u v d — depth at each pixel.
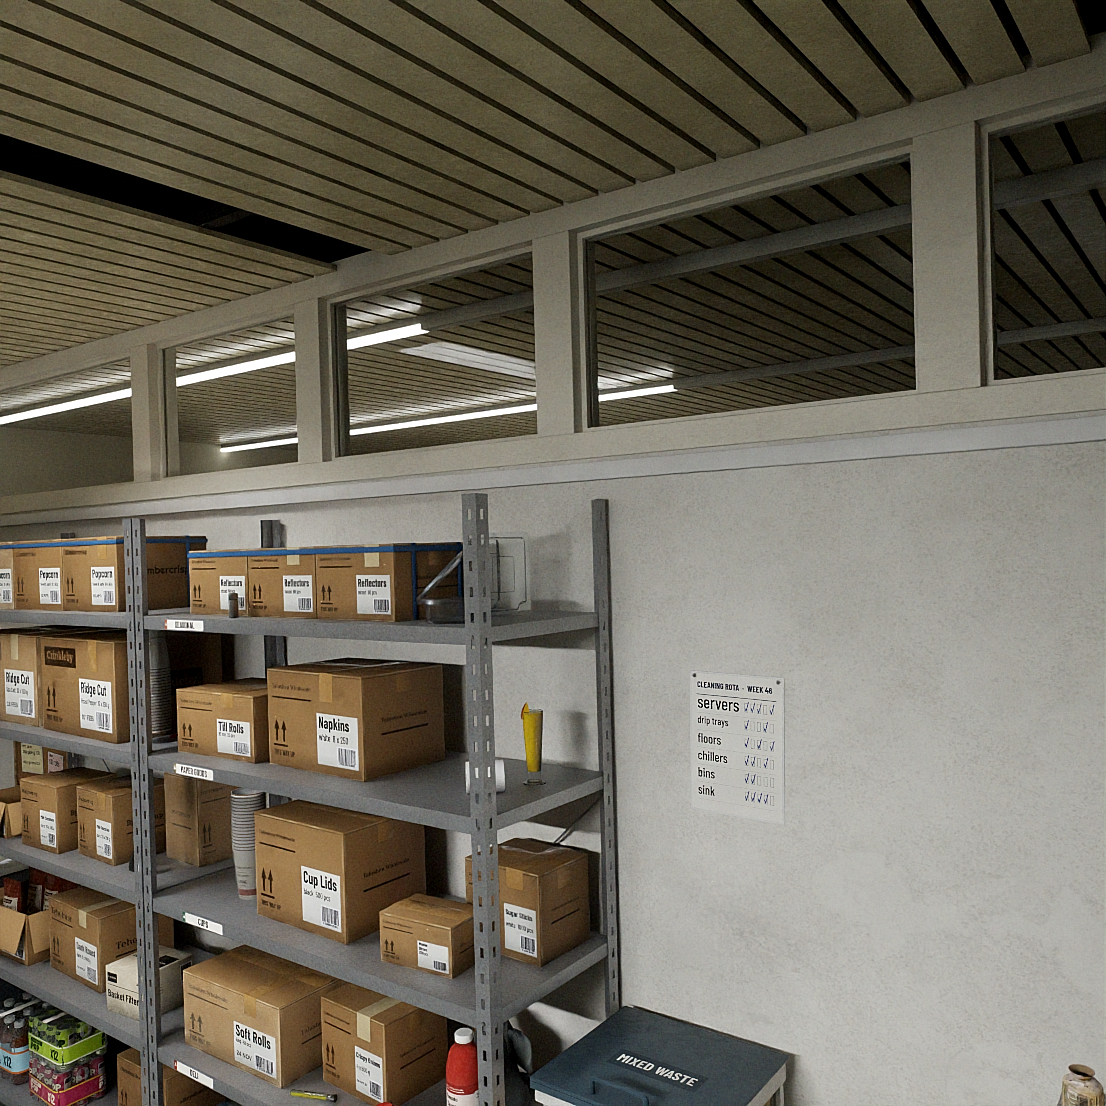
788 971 1.986
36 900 3.378
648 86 1.695
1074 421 1.619
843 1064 1.921
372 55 1.563
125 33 1.477
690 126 1.862
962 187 1.744
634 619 2.187
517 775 2.208
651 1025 2.083
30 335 3.422
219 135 1.843
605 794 2.185
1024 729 1.710
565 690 2.308
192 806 2.805
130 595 2.574
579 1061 1.945
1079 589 1.653
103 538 2.800
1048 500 1.678
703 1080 1.863
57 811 2.952
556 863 2.132
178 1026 2.670
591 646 2.260
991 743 1.743
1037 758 1.698
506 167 2.036
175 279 2.786
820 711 1.932
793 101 1.768
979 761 1.756
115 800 2.828
